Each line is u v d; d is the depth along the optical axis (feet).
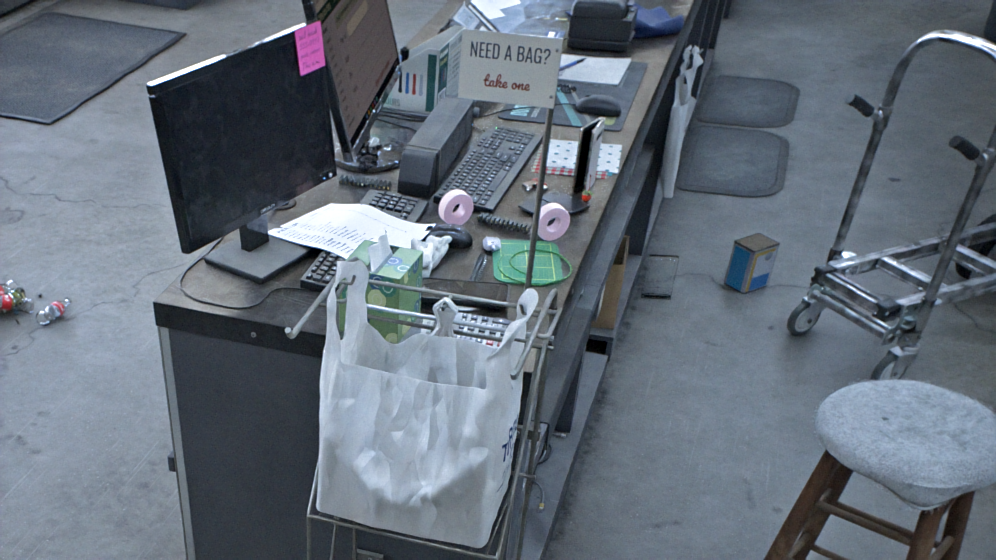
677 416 11.702
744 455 11.171
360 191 8.061
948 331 13.024
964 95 18.741
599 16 10.251
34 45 20.575
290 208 7.827
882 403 7.784
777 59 20.315
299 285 6.960
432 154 7.909
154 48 20.628
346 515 6.077
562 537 10.166
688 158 16.903
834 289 12.130
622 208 11.718
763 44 20.955
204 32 21.505
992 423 7.617
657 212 14.835
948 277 14.020
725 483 10.815
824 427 7.704
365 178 8.238
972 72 19.545
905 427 7.563
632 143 8.758
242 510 7.617
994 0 20.604
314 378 6.727
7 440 11.255
